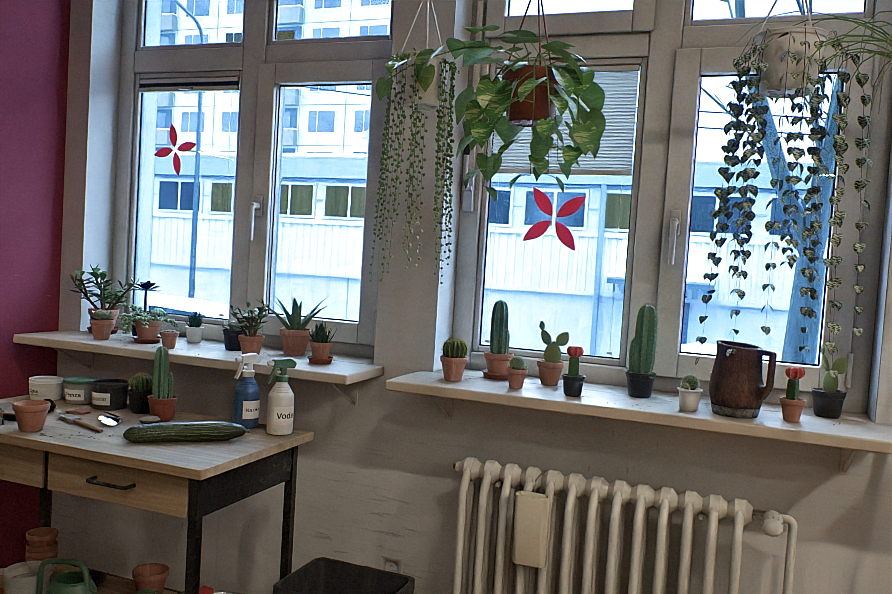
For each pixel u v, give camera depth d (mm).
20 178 2770
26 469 2056
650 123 2322
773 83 1628
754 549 2119
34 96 2798
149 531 2844
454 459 2419
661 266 2303
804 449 2069
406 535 2483
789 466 2083
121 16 3008
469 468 2248
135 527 2867
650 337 2159
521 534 2108
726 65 2227
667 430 2192
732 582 1966
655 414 1959
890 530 2003
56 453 2018
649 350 2161
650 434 2209
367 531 2532
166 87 2951
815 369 2165
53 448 1984
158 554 2832
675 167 2283
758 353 1940
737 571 1963
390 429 2494
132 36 2992
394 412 2487
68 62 2923
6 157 2713
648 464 2213
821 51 1617
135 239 3043
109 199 3022
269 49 2781
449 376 2261
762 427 1872
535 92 1797
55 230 2925
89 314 2708
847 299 2133
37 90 2807
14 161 2743
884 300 2009
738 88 1695
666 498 2057
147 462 1880
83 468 1987
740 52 2213
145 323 2597
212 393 2732
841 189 1606
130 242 3035
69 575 2186
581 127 1768
